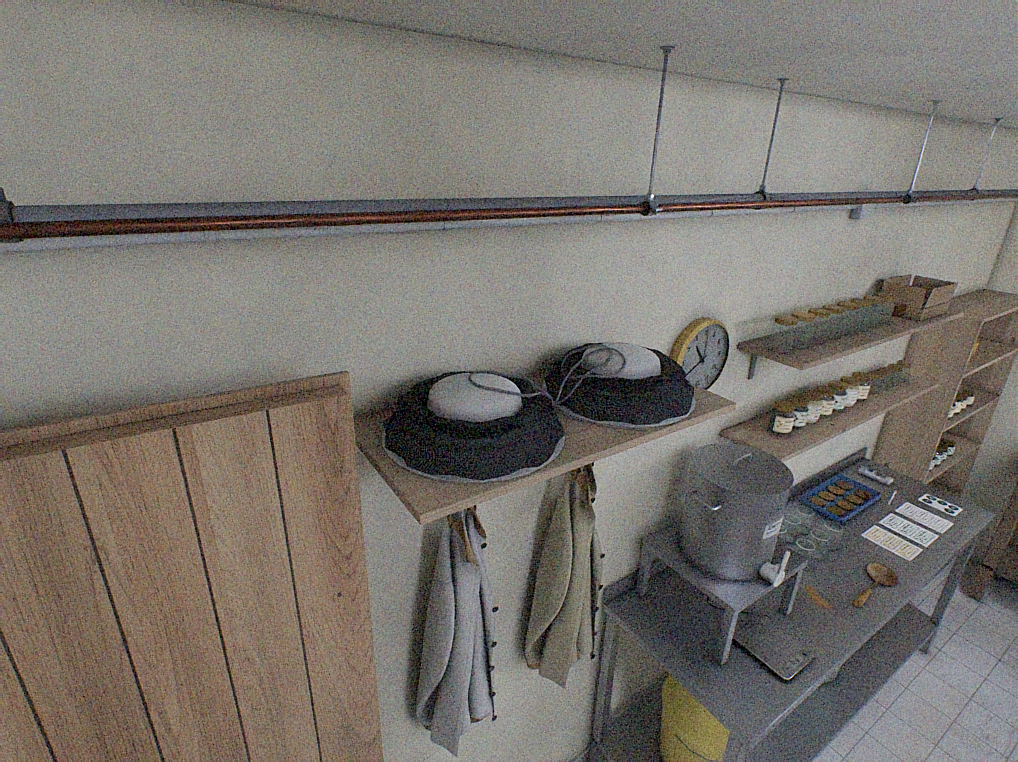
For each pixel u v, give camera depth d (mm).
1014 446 3263
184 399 753
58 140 751
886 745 2395
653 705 2312
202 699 868
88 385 863
